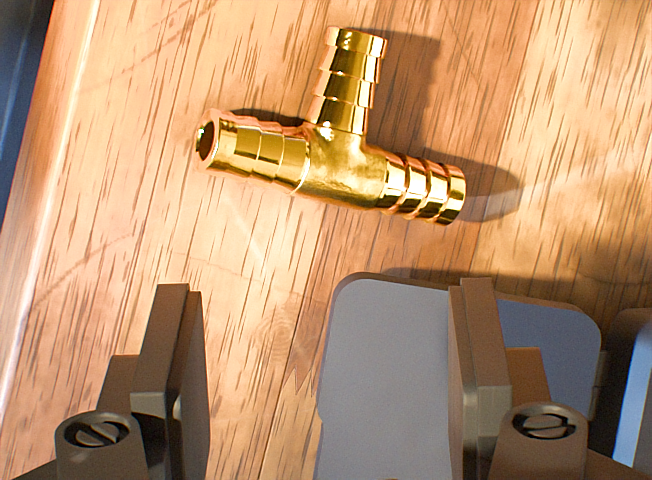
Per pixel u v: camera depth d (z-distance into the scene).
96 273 0.347
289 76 0.358
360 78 0.349
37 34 0.484
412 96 0.372
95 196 0.343
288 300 0.368
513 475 0.212
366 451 0.361
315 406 0.376
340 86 0.349
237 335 0.364
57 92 0.346
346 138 0.350
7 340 0.346
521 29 0.381
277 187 0.350
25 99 0.483
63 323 0.346
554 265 0.398
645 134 0.403
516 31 0.381
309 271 0.369
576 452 0.217
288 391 0.373
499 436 0.221
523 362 0.252
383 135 0.371
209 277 0.358
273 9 0.353
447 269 0.385
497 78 0.381
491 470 0.213
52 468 0.227
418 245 0.380
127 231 0.348
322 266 0.370
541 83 0.387
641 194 0.406
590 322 0.359
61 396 0.348
